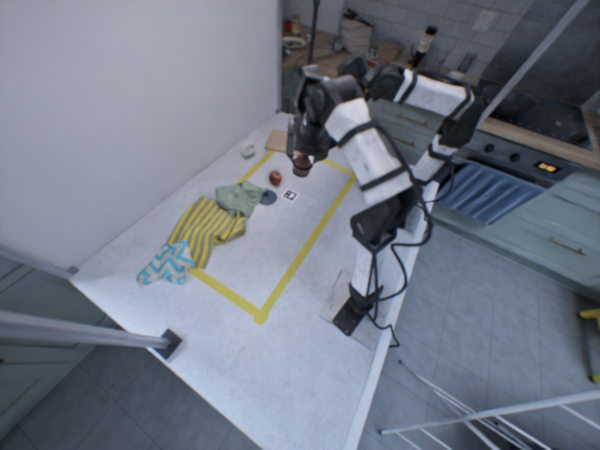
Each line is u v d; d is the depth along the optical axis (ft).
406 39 4.892
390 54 4.753
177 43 2.127
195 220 2.720
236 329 2.117
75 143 1.822
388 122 4.642
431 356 4.358
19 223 1.762
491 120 3.738
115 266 2.371
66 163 1.835
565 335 4.767
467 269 5.482
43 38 1.424
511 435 3.523
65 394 3.667
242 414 1.780
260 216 2.865
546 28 3.836
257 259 2.530
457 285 5.228
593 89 4.036
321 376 1.958
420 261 5.513
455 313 4.859
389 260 2.643
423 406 3.913
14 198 1.667
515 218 4.670
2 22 1.272
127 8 1.700
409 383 4.086
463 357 4.389
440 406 3.930
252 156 3.493
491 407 3.975
